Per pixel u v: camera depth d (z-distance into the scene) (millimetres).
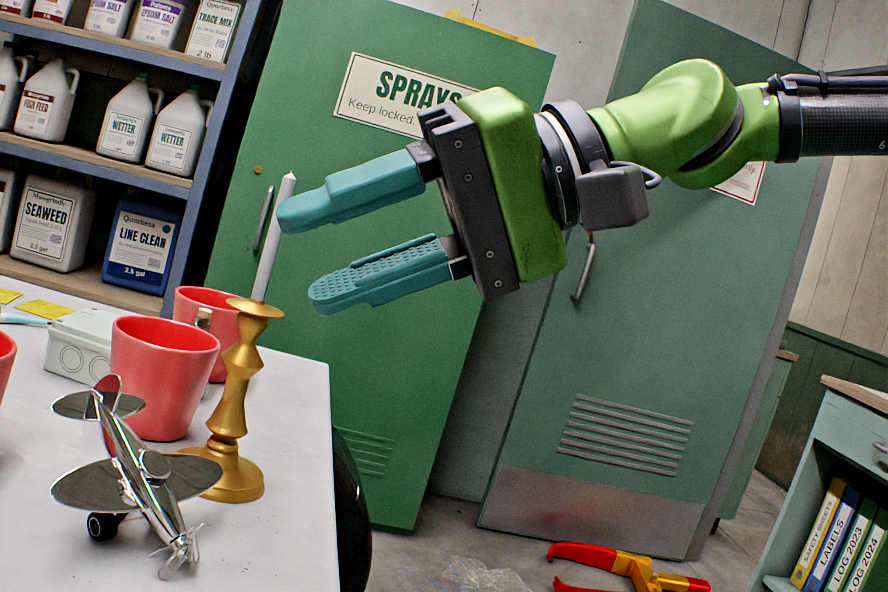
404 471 2458
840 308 4474
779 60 2608
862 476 1811
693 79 390
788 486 4522
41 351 796
